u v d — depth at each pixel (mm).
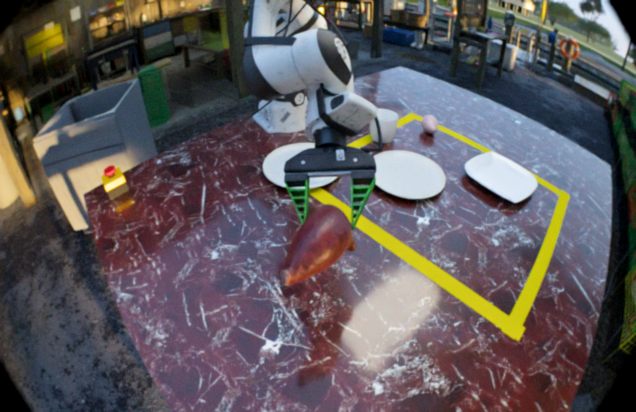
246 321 533
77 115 1864
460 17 3788
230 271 620
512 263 609
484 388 405
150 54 5547
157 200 793
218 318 536
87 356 1221
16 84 3583
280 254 656
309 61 466
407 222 722
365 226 715
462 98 1340
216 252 658
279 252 660
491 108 1274
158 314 532
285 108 1009
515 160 935
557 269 578
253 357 479
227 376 449
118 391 1109
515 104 3794
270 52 485
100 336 1334
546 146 1027
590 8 36744
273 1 516
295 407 412
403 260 637
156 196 806
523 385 391
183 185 841
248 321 534
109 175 773
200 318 533
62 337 1271
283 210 759
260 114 1080
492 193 799
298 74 484
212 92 3900
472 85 4238
